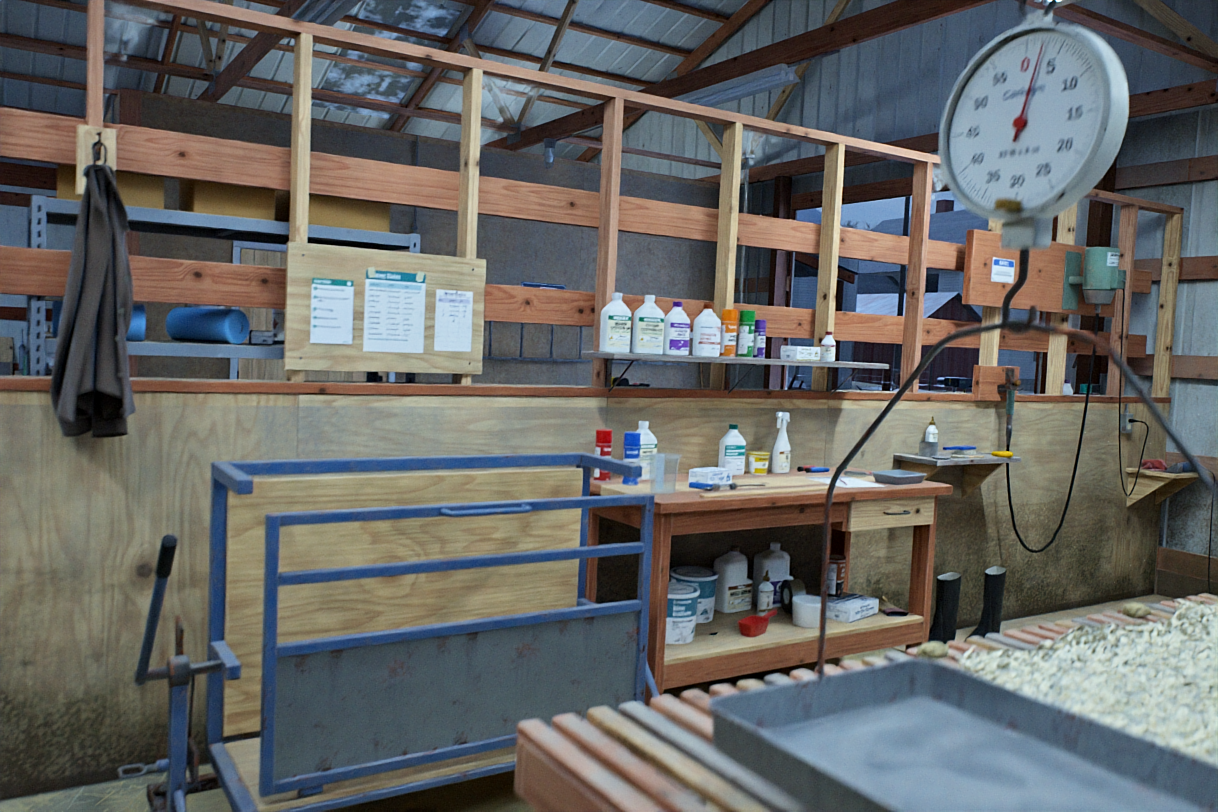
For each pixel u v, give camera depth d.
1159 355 6.170
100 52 2.889
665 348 3.904
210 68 7.125
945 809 1.098
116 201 2.817
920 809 1.095
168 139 3.084
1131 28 5.135
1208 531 6.014
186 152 3.115
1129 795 1.156
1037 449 5.457
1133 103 6.293
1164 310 6.145
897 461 4.854
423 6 9.069
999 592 4.925
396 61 9.878
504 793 3.090
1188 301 6.127
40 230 2.932
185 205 3.352
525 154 8.528
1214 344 5.990
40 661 2.921
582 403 3.856
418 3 9.017
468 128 3.546
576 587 3.396
